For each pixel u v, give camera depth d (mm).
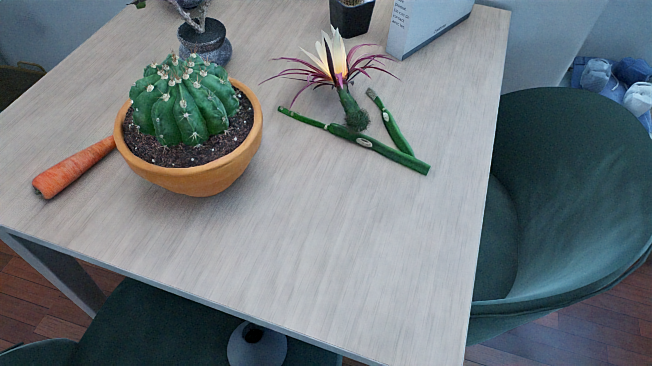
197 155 485
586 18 909
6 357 604
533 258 812
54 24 1391
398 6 715
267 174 610
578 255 676
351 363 1172
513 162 940
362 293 508
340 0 794
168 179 479
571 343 1231
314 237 551
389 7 889
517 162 931
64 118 659
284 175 610
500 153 959
